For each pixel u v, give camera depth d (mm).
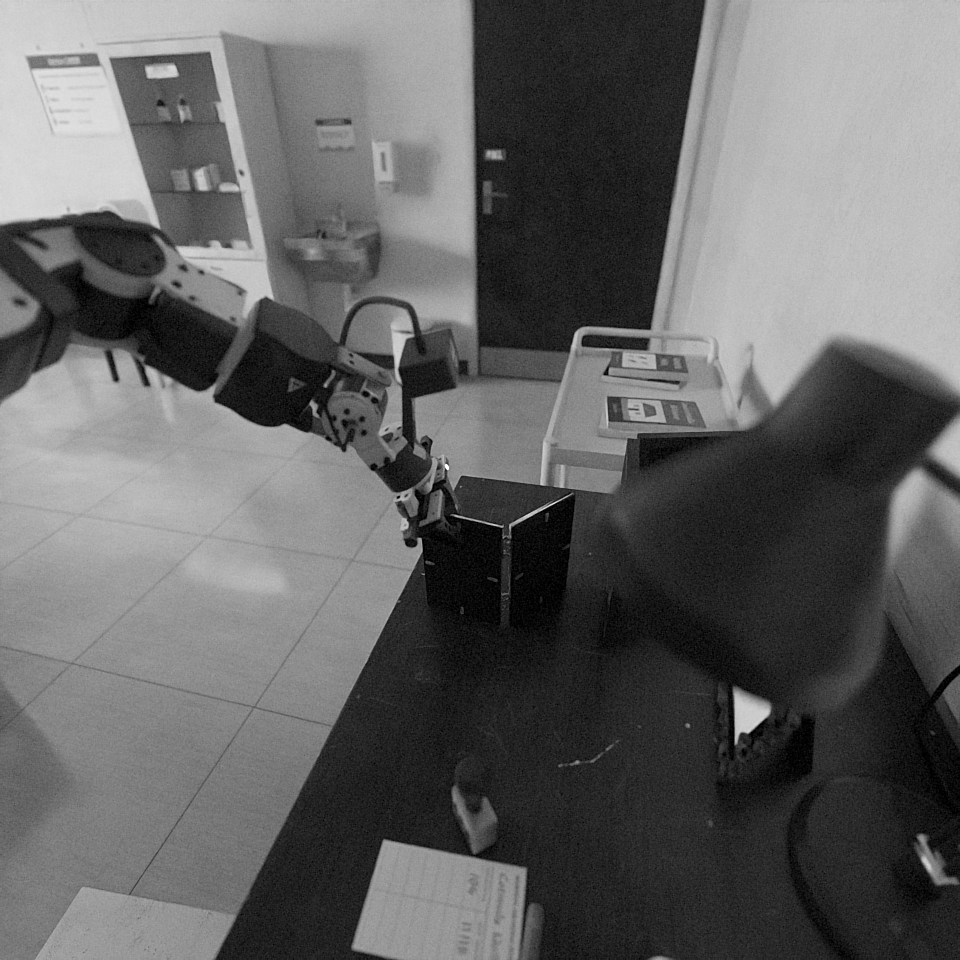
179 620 1676
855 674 205
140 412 2984
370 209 2999
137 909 655
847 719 556
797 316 1188
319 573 1850
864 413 189
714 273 2270
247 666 1525
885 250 830
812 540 198
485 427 2769
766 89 1742
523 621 675
